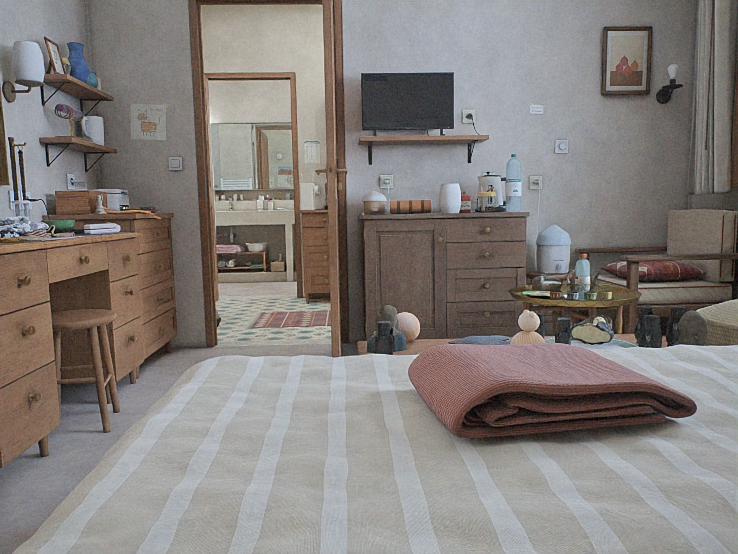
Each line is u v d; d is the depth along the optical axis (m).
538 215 3.621
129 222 2.906
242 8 5.414
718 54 3.131
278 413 0.913
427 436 0.806
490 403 0.801
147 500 0.631
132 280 2.821
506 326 3.364
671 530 0.551
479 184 3.484
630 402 0.804
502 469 0.702
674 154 3.688
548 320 3.461
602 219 3.718
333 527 0.575
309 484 0.671
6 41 2.605
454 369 0.888
